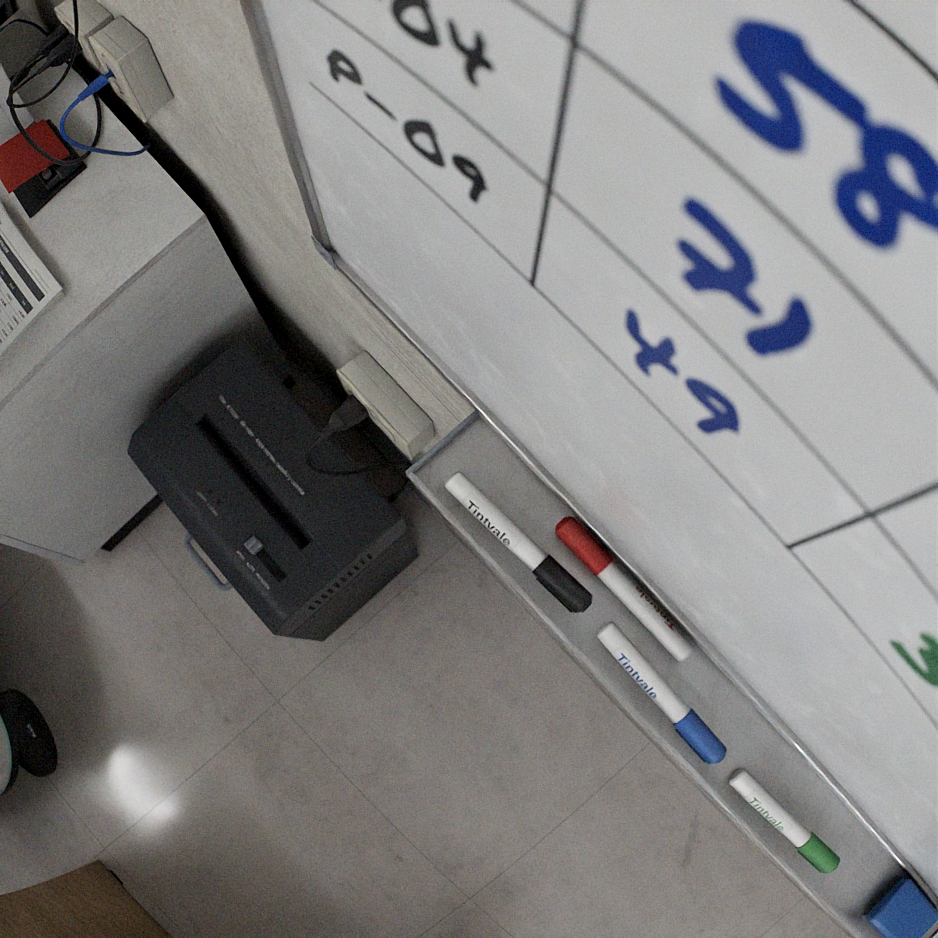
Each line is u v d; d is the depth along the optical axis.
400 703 1.563
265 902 1.469
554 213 0.326
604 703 1.566
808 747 0.596
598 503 0.595
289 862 1.490
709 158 0.222
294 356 1.630
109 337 1.061
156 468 1.184
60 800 1.499
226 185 0.935
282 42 0.409
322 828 1.508
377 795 1.524
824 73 0.158
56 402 1.072
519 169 0.321
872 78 0.146
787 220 0.213
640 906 1.474
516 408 0.588
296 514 1.167
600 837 1.508
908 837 0.524
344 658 1.581
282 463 1.184
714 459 0.375
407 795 1.525
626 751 1.546
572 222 0.320
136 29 0.693
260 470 1.179
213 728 1.546
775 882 1.479
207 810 1.509
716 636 0.591
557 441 0.565
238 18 0.467
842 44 0.146
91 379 1.102
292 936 1.452
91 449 1.248
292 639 1.587
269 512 1.169
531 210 0.341
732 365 0.300
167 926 1.444
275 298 1.310
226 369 1.215
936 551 0.262
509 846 1.504
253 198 0.862
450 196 0.399
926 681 0.335
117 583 1.604
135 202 1.018
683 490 0.437
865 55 0.142
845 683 0.432
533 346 0.465
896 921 0.542
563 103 0.259
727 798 0.606
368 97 0.381
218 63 0.579
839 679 0.436
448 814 1.518
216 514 1.165
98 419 1.198
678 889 1.481
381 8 0.299
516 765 1.540
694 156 0.227
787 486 0.332
